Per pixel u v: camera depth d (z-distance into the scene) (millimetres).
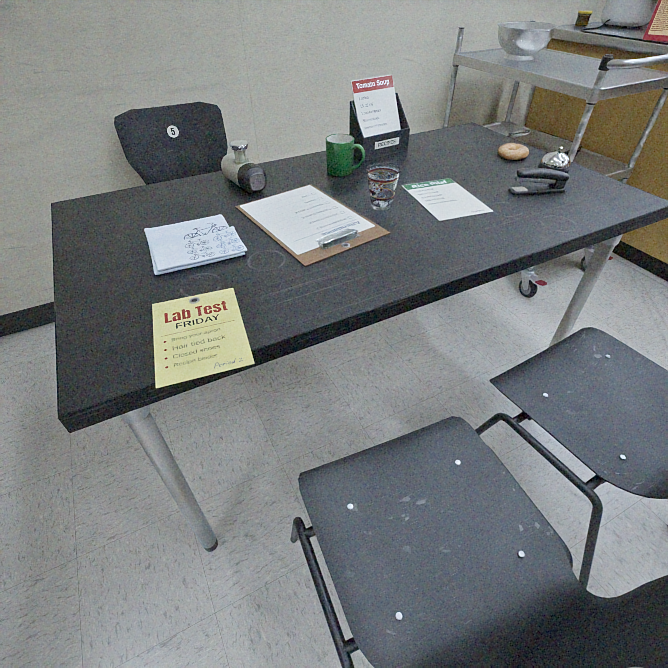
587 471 1315
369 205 1041
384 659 608
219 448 1386
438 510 776
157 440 778
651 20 1750
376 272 826
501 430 1429
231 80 1609
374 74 1852
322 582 713
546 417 921
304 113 1815
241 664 968
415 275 818
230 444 1397
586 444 871
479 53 1890
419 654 612
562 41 2075
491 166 1218
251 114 1718
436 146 1343
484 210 1011
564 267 2147
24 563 1131
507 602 663
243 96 1663
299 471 1323
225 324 713
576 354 1069
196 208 1036
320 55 1701
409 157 1275
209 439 1412
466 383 1583
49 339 1781
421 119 2104
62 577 1105
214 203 1056
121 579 1100
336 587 678
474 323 1835
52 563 1130
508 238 918
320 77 1754
